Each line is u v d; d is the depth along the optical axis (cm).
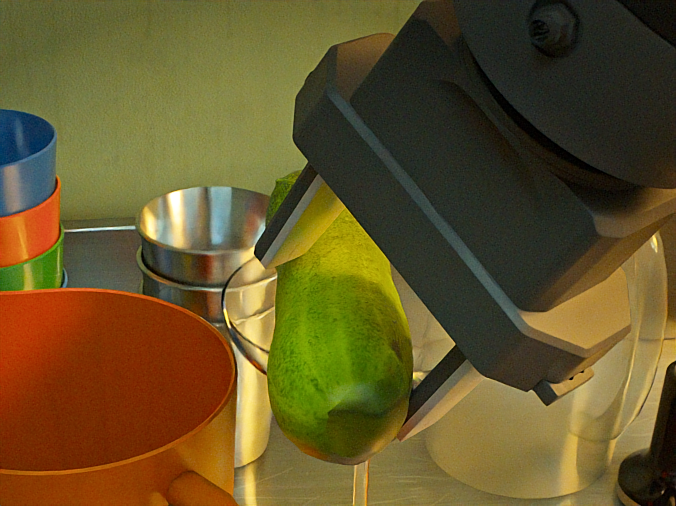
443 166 40.4
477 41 35.9
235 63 78.2
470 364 43.9
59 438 58.2
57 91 78.1
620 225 38.2
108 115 79.2
